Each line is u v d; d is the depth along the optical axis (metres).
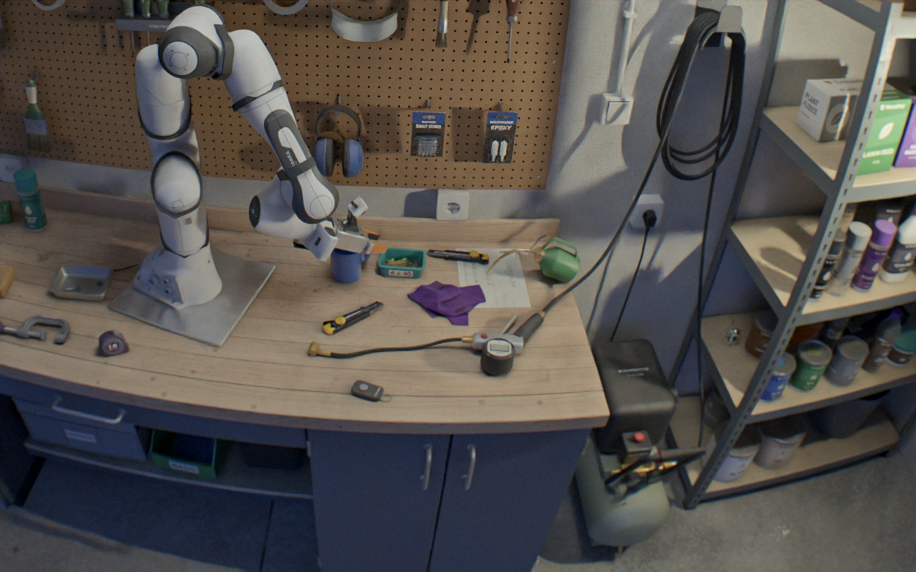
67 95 1.638
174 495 1.638
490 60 1.570
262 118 1.254
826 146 1.364
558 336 1.339
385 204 1.723
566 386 1.190
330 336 1.344
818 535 1.322
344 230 1.418
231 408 1.123
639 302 1.815
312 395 1.173
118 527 1.482
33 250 1.530
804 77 1.587
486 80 1.585
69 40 1.592
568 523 1.568
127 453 1.579
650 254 1.759
